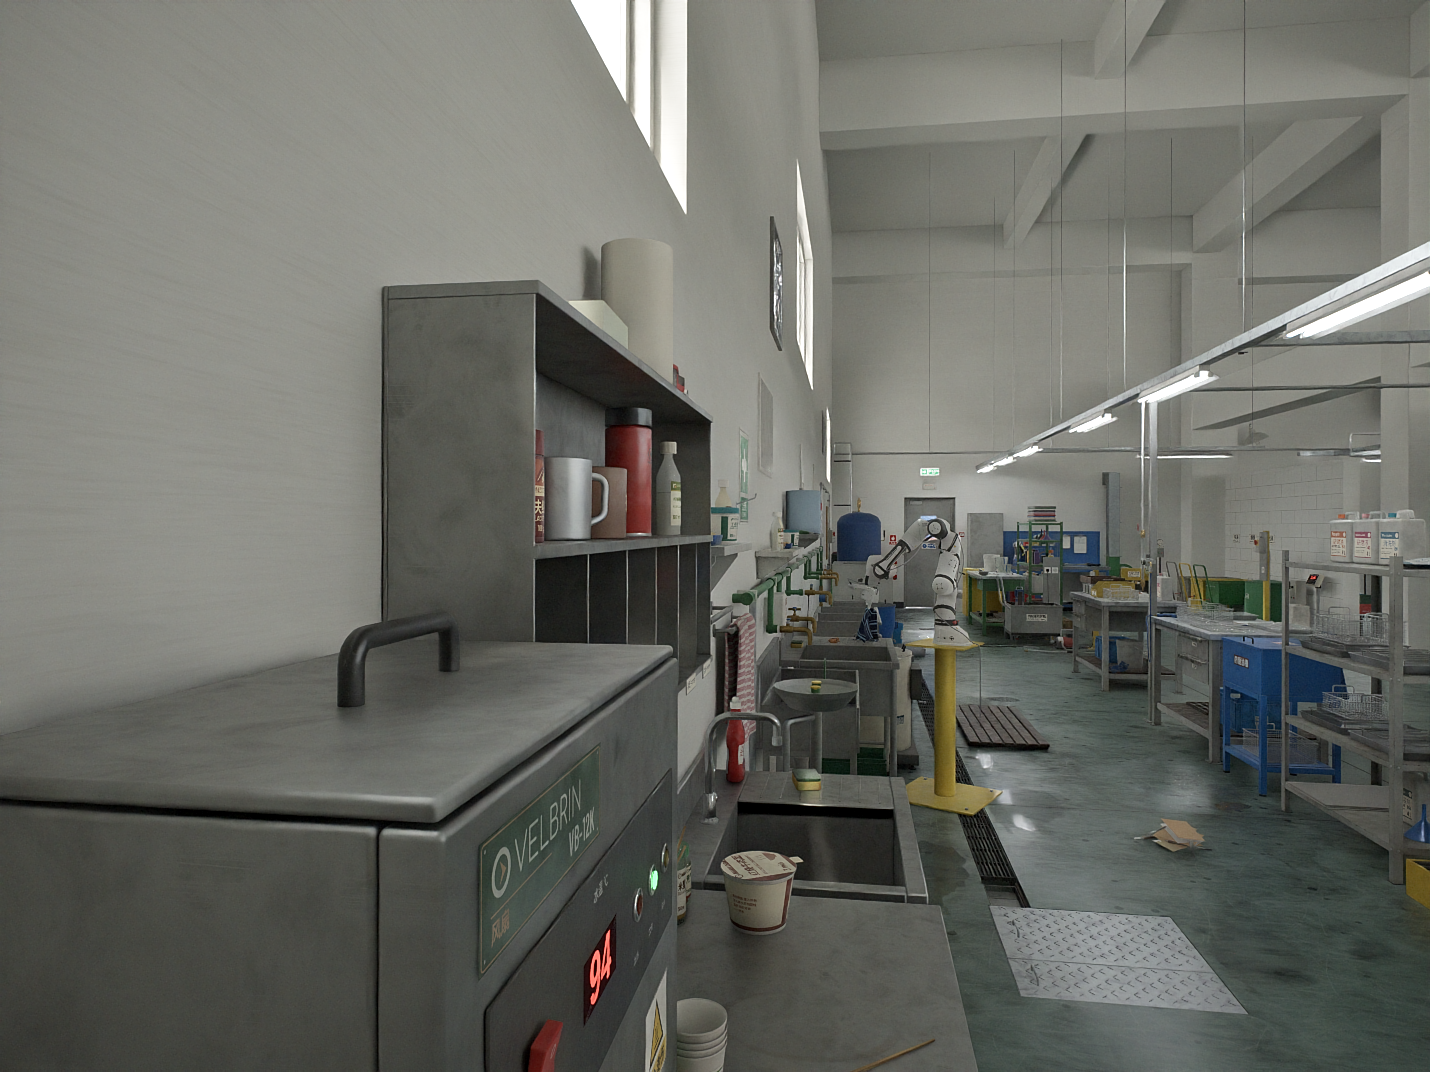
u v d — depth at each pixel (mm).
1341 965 3067
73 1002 281
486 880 293
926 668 9478
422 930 264
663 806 561
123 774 293
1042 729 6633
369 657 554
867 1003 1264
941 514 16502
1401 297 3803
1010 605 11415
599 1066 420
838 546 11442
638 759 503
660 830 552
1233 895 3648
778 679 4272
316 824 271
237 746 331
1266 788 4986
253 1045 272
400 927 265
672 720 598
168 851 276
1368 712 4329
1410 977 2986
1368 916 3454
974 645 4894
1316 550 12141
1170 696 7939
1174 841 4200
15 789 288
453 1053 270
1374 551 4268
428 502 743
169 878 276
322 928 268
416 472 745
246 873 272
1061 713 7204
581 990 391
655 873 523
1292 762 5047
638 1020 504
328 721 373
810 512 4950
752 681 2803
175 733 351
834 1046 1160
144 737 344
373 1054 267
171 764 305
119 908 279
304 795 274
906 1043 1167
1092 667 8594
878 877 2148
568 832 378
